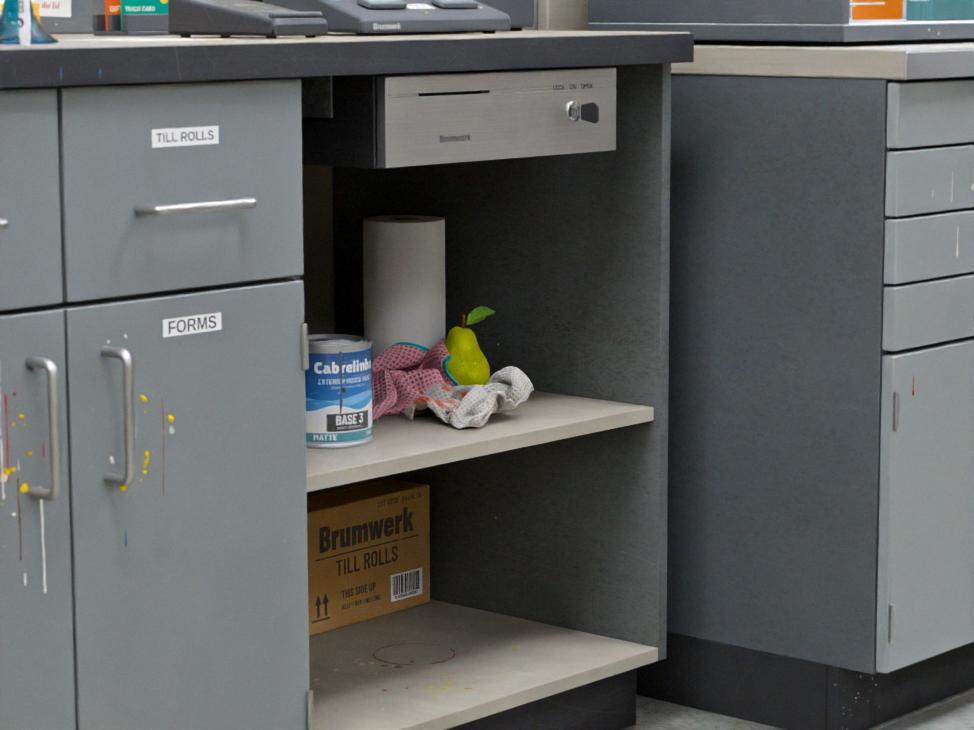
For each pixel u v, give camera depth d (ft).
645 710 11.219
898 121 10.194
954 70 10.387
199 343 8.564
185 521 8.595
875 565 10.506
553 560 11.139
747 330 10.810
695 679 11.222
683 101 10.901
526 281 11.058
